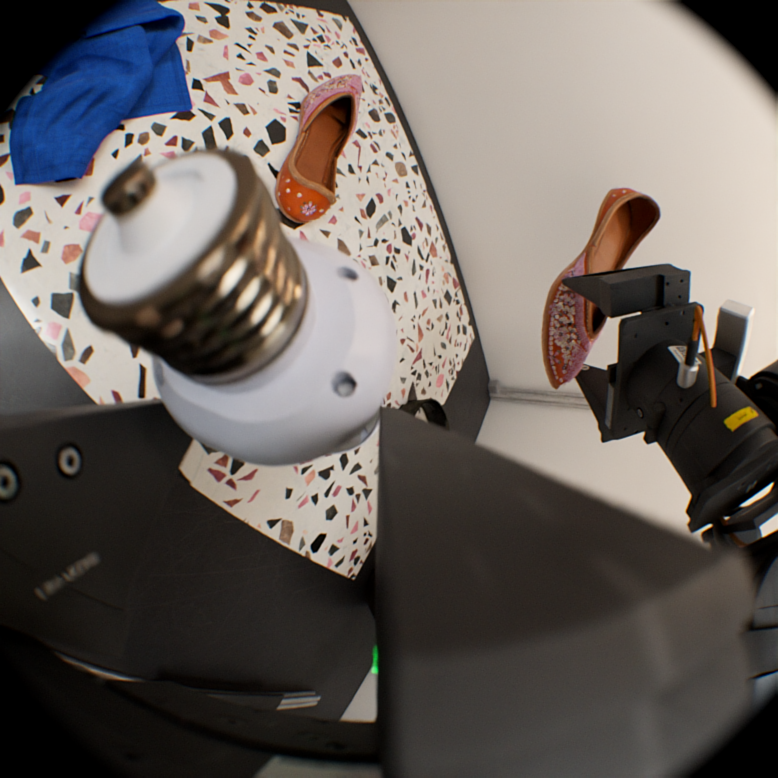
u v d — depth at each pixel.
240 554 0.249
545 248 0.497
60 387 0.120
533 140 0.355
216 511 0.230
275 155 0.234
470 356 0.699
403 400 0.470
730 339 0.123
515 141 0.370
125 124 0.109
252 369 0.051
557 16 0.162
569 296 0.237
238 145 0.199
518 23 0.198
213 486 0.227
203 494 0.220
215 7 0.100
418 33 0.263
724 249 0.286
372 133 0.344
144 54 0.072
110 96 0.075
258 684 0.245
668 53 0.118
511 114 0.335
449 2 0.199
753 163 0.150
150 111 0.120
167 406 0.064
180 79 0.124
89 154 0.090
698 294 0.374
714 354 0.135
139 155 0.130
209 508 0.224
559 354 0.245
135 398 0.170
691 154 0.221
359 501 0.398
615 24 0.128
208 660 0.199
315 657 0.331
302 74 0.225
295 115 0.238
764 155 0.124
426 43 0.277
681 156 0.235
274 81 0.201
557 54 0.218
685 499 0.431
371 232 0.372
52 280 0.104
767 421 0.071
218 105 0.167
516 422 0.771
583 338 0.237
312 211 0.255
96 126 0.084
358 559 0.404
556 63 0.231
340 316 0.066
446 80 0.325
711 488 0.082
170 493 0.194
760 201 0.181
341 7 0.222
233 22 0.127
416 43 0.281
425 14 0.229
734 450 0.080
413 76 0.336
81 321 0.129
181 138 0.153
